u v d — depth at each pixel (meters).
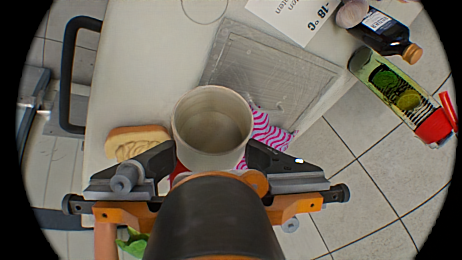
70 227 0.607
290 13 0.294
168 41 0.265
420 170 0.431
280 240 0.737
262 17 0.285
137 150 0.348
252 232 0.060
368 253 0.491
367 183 0.533
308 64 0.377
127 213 0.095
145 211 0.097
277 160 0.147
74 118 0.912
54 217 0.592
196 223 0.060
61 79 0.264
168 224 0.064
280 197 0.113
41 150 0.716
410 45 0.254
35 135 0.735
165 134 0.365
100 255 0.505
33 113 0.761
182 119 0.218
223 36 0.279
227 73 0.331
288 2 0.279
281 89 0.409
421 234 0.393
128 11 0.219
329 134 0.651
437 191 0.387
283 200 0.110
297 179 0.124
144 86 0.304
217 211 0.065
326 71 0.411
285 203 0.107
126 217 0.097
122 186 0.097
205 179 0.087
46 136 0.768
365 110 0.567
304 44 0.350
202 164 0.187
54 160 0.729
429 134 0.286
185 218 0.063
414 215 0.421
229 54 0.305
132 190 0.106
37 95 0.779
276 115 0.474
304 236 0.661
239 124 0.235
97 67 0.257
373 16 0.301
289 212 0.107
